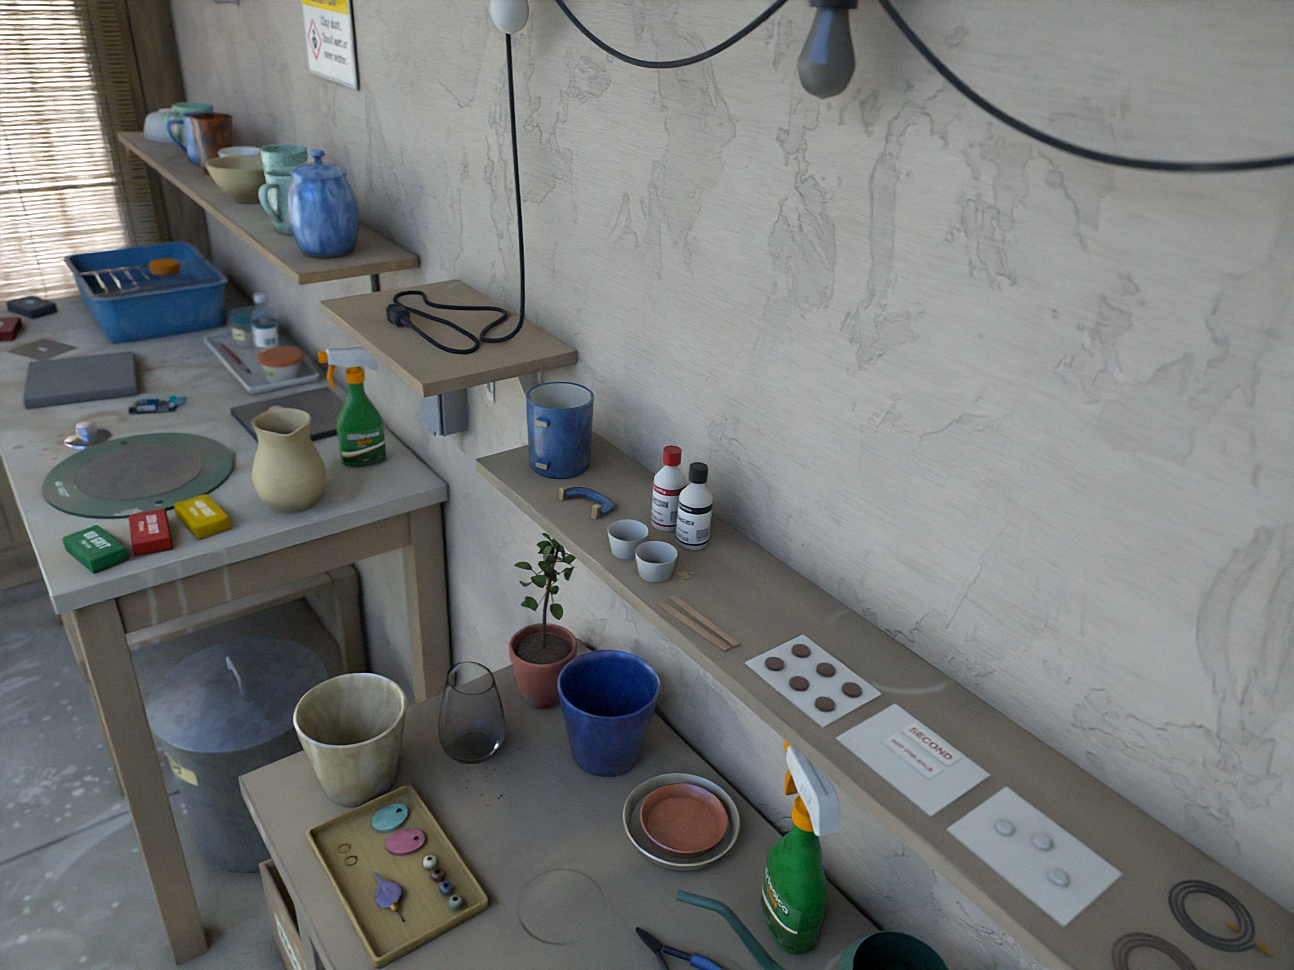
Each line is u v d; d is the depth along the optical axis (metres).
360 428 1.745
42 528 1.554
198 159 2.052
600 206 1.147
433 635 1.905
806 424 0.958
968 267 0.764
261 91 2.028
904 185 0.792
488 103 1.294
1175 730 0.723
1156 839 0.737
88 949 1.889
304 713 1.150
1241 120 0.585
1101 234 0.671
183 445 1.807
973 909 0.944
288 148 1.757
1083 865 0.711
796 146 0.876
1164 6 0.603
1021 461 0.770
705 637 0.920
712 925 1.048
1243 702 0.676
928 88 0.751
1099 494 0.723
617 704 1.280
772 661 0.890
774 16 0.857
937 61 0.681
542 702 1.315
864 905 1.083
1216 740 0.699
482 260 1.423
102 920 1.944
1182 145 0.615
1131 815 0.757
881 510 0.907
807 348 0.930
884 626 0.943
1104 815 0.755
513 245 1.338
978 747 0.813
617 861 1.114
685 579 1.004
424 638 1.895
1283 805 0.671
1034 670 0.812
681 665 1.266
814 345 0.922
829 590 0.994
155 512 1.564
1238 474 0.639
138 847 2.099
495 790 1.196
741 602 0.974
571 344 1.281
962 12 0.712
